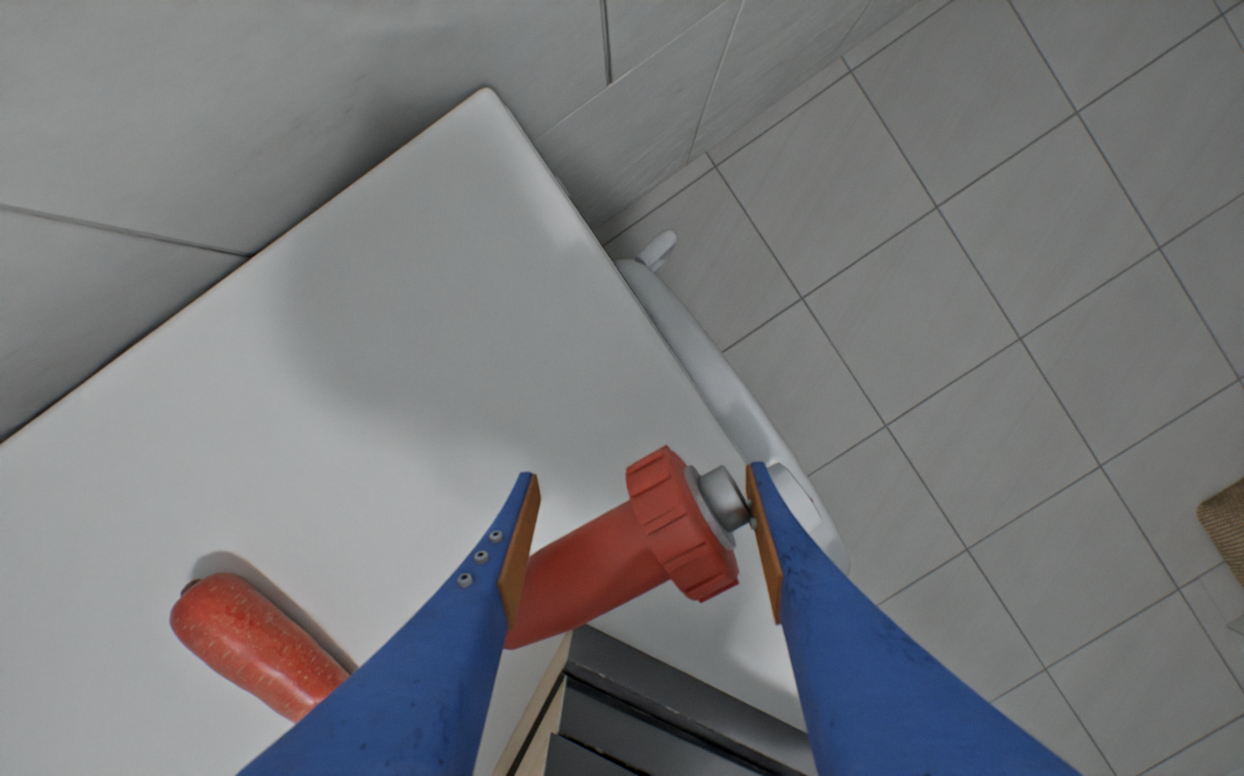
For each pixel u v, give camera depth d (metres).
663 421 0.324
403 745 0.087
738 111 0.983
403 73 0.340
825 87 1.115
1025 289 1.139
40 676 0.347
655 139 0.816
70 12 0.199
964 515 1.183
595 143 0.670
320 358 0.325
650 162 0.921
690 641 0.335
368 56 0.309
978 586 1.195
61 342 0.370
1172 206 1.119
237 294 0.323
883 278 1.144
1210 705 1.207
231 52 0.254
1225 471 1.162
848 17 0.871
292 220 0.410
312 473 0.331
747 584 0.331
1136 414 1.156
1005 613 1.199
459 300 0.321
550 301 0.319
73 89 0.224
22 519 0.338
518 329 0.321
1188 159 1.110
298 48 0.275
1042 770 0.077
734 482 0.144
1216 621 1.190
